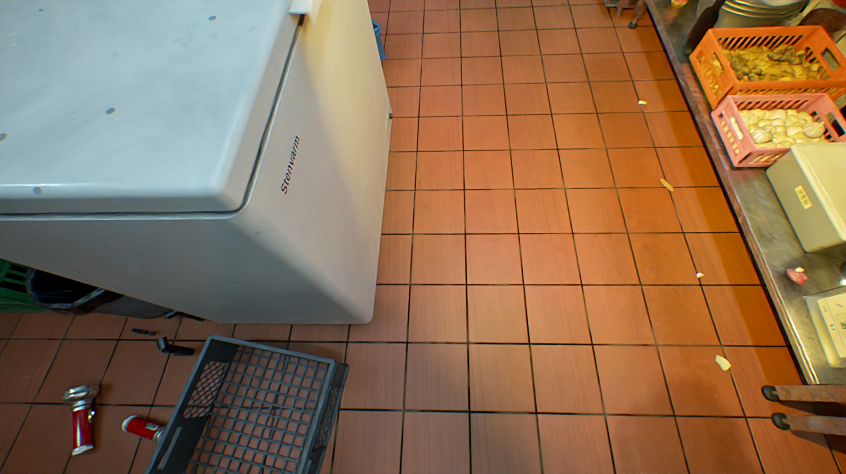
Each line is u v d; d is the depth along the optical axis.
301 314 0.977
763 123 1.178
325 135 0.711
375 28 1.582
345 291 0.839
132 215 0.443
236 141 0.415
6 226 0.466
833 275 0.975
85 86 0.460
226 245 0.515
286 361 1.104
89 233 0.483
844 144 1.022
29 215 0.450
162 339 1.025
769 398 0.992
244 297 0.806
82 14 0.536
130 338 1.168
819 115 1.162
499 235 1.275
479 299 1.172
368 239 1.067
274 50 0.501
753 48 1.299
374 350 1.114
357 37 0.957
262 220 0.478
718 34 1.280
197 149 0.402
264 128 0.475
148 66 0.473
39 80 0.470
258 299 0.822
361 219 0.987
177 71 0.465
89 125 0.428
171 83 0.455
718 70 1.257
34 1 0.559
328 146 0.728
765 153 1.078
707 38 1.275
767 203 1.085
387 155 1.387
